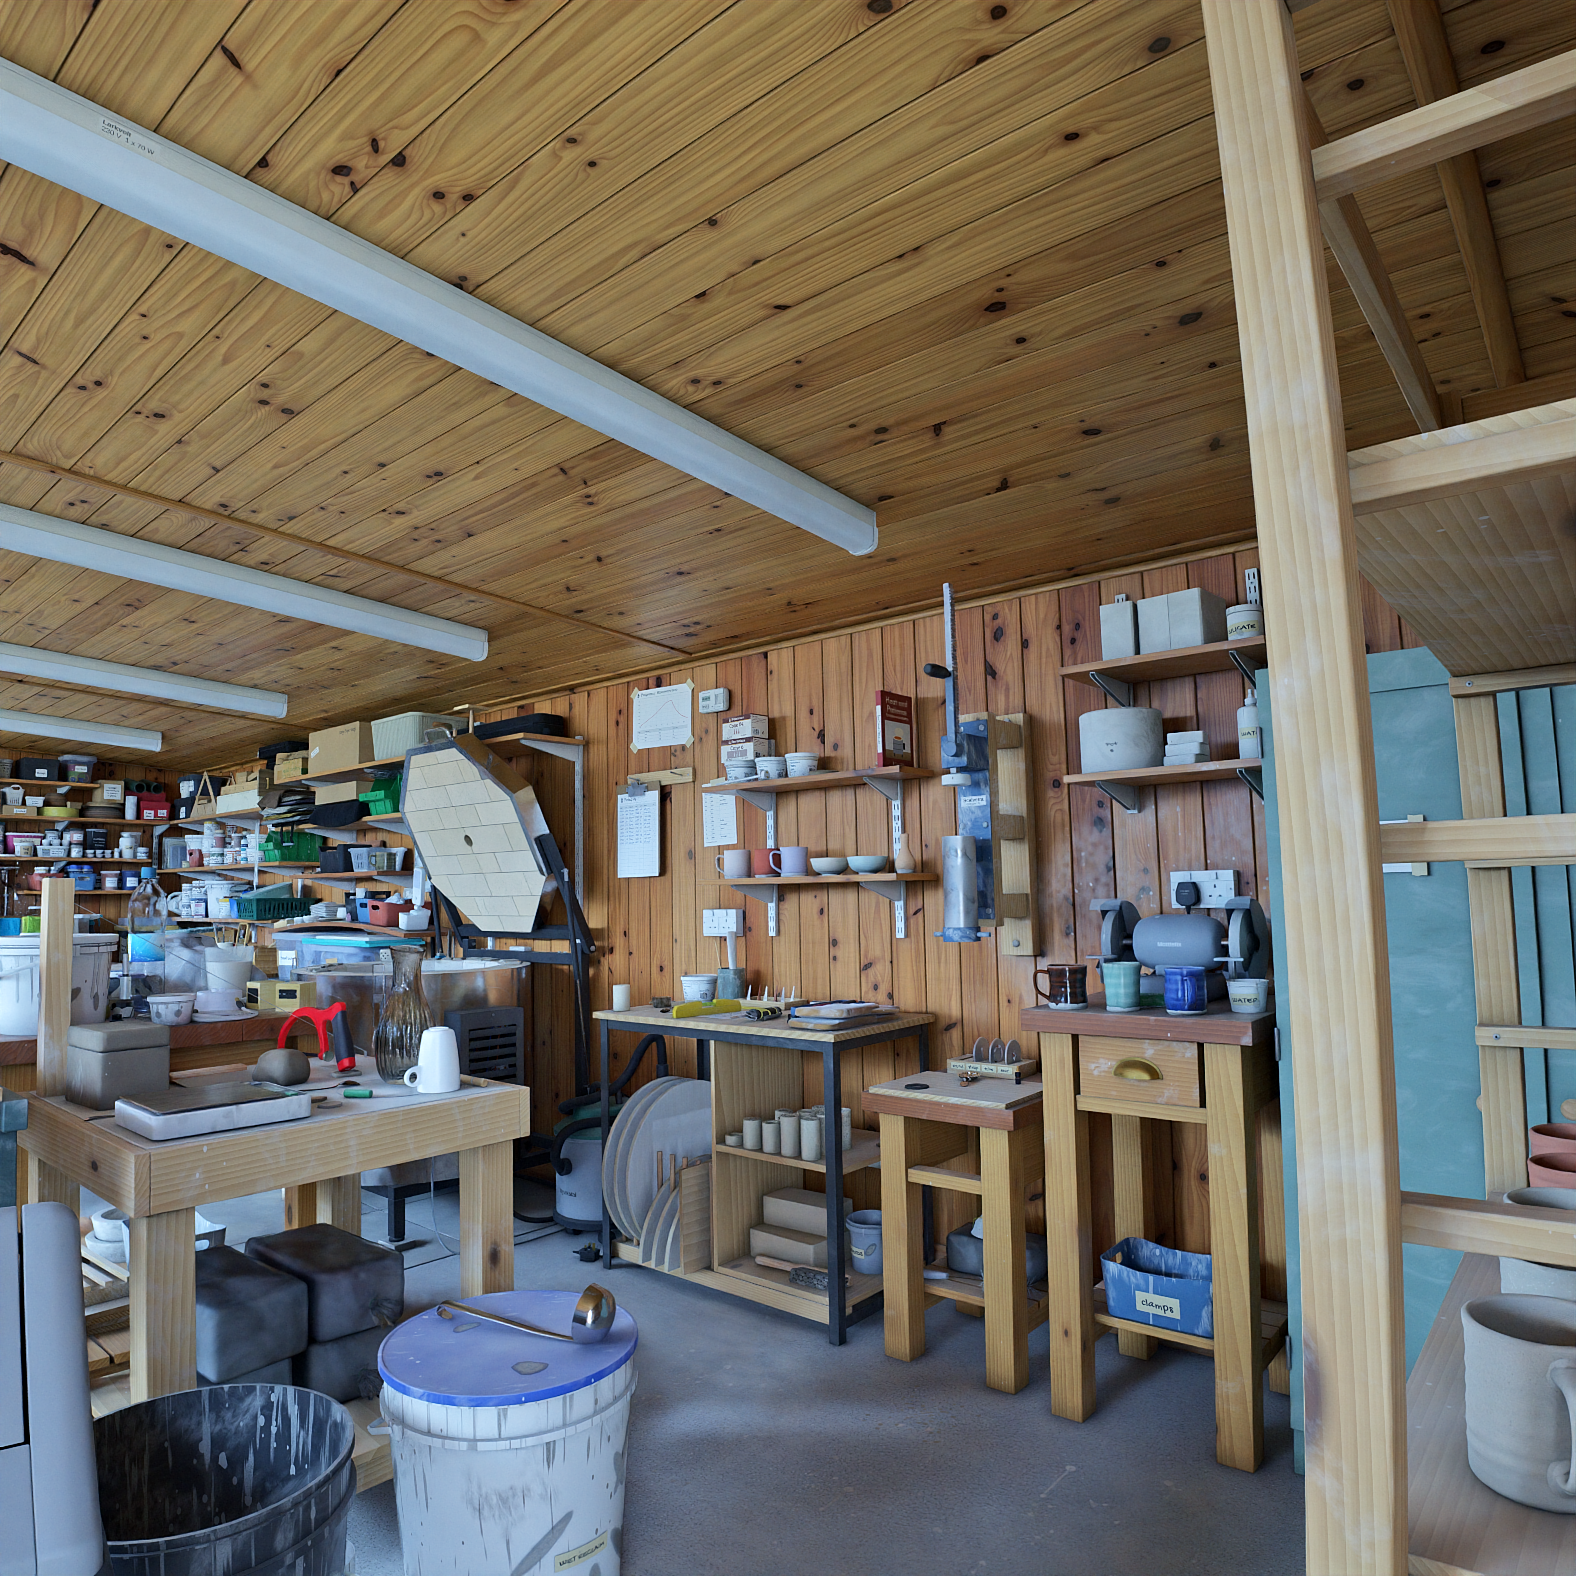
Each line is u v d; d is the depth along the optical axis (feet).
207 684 13.004
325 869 15.641
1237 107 1.938
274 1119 5.134
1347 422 6.068
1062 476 6.941
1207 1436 6.434
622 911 12.255
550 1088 12.929
